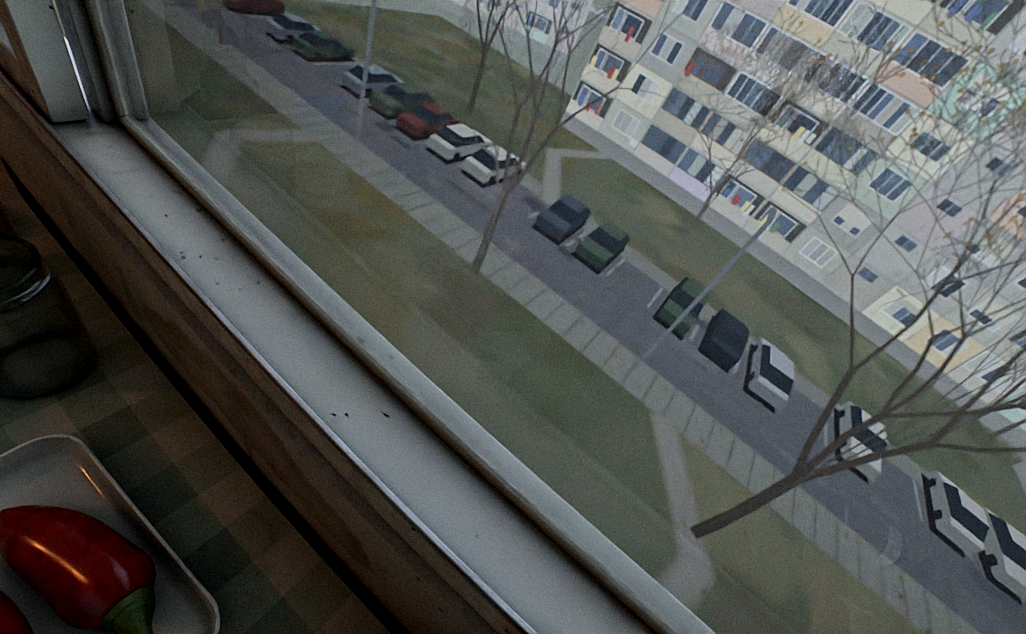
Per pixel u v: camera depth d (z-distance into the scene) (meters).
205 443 0.384
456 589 0.253
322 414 0.272
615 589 0.255
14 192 0.483
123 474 0.344
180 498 0.349
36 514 0.283
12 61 0.340
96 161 0.343
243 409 0.324
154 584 0.303
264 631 0.312
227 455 0.385
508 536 0.262
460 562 0.235
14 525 0.276
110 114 0.376
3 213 0.446
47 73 0.327
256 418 0.312
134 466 0.351
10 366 0.363
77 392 0.371
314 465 0.277
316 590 0.342
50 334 0.394
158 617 0.292
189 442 0.380
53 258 0.447
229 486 0.369
